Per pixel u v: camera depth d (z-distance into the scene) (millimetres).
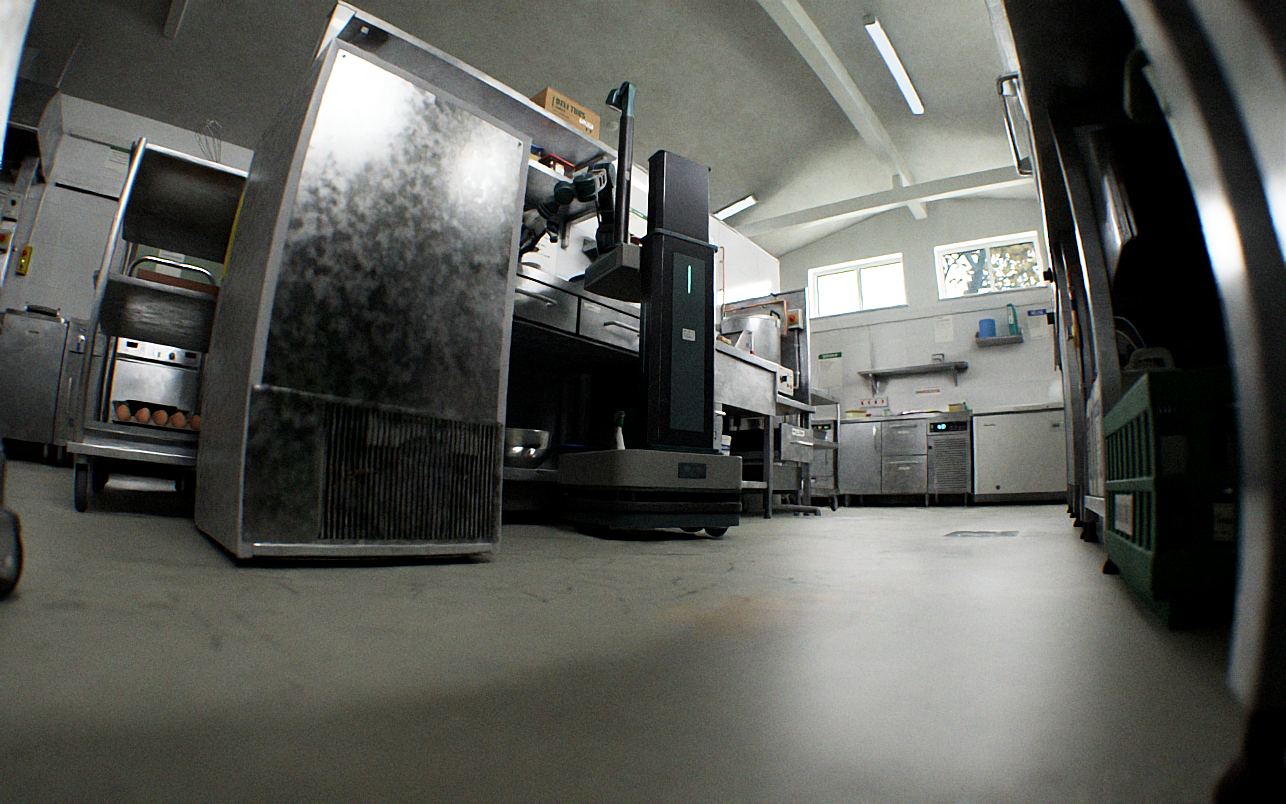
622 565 1082
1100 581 674
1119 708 256
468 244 1010
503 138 1082
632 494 1602
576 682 396
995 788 204
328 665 361
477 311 1021
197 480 919
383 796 202
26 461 2215
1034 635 458
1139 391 463
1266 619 126
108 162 2841
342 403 801
